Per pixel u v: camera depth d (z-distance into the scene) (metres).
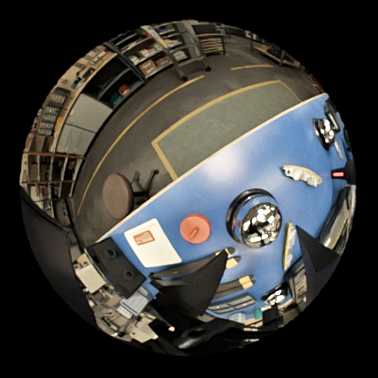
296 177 0.099
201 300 0.057
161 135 0.983
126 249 0.191
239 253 0.131
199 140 0.887
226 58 0.671
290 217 0.107
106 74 0.554
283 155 0.108
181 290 0.057
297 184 0.103
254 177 0.124
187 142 0.915
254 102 0.709
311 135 0.080
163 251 0.162
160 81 0.976
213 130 0.850
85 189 1.499
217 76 0.776
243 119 0.768
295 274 0.068
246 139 0.123
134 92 1.068
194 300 0.055
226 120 0.812
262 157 0.119
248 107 0.737
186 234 0.137
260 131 0.116
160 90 0.977
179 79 0.903
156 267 0.171
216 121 0.837
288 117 0.095
